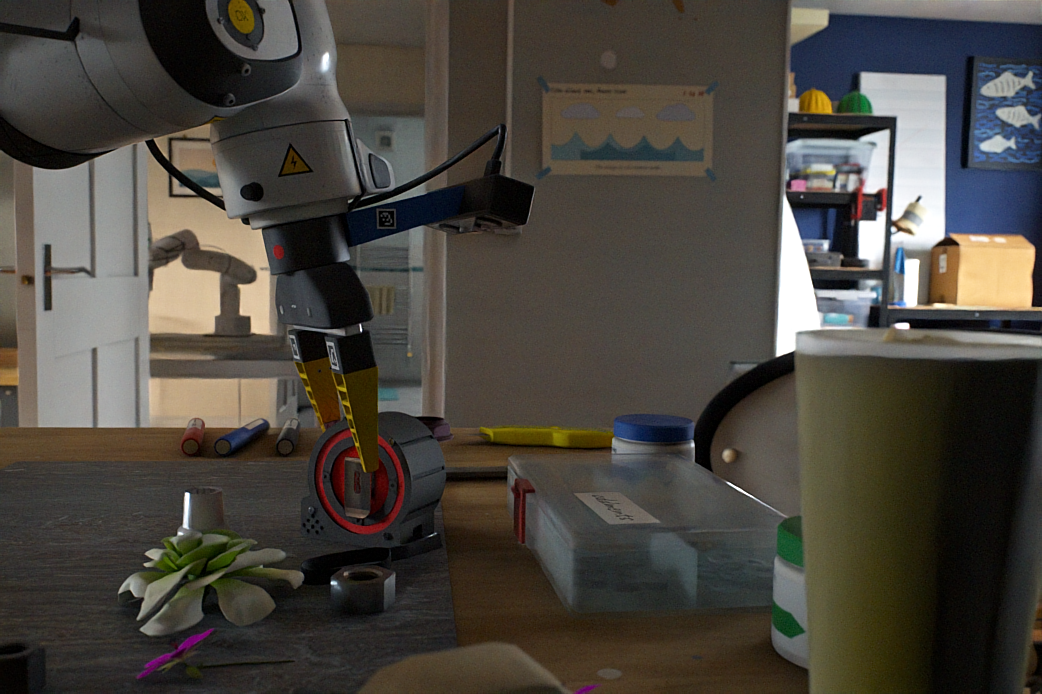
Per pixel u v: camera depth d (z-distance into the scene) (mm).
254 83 513
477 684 272
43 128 522
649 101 3107
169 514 693
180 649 413
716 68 3125
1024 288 4742
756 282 3197
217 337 3881
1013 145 5106
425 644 463
